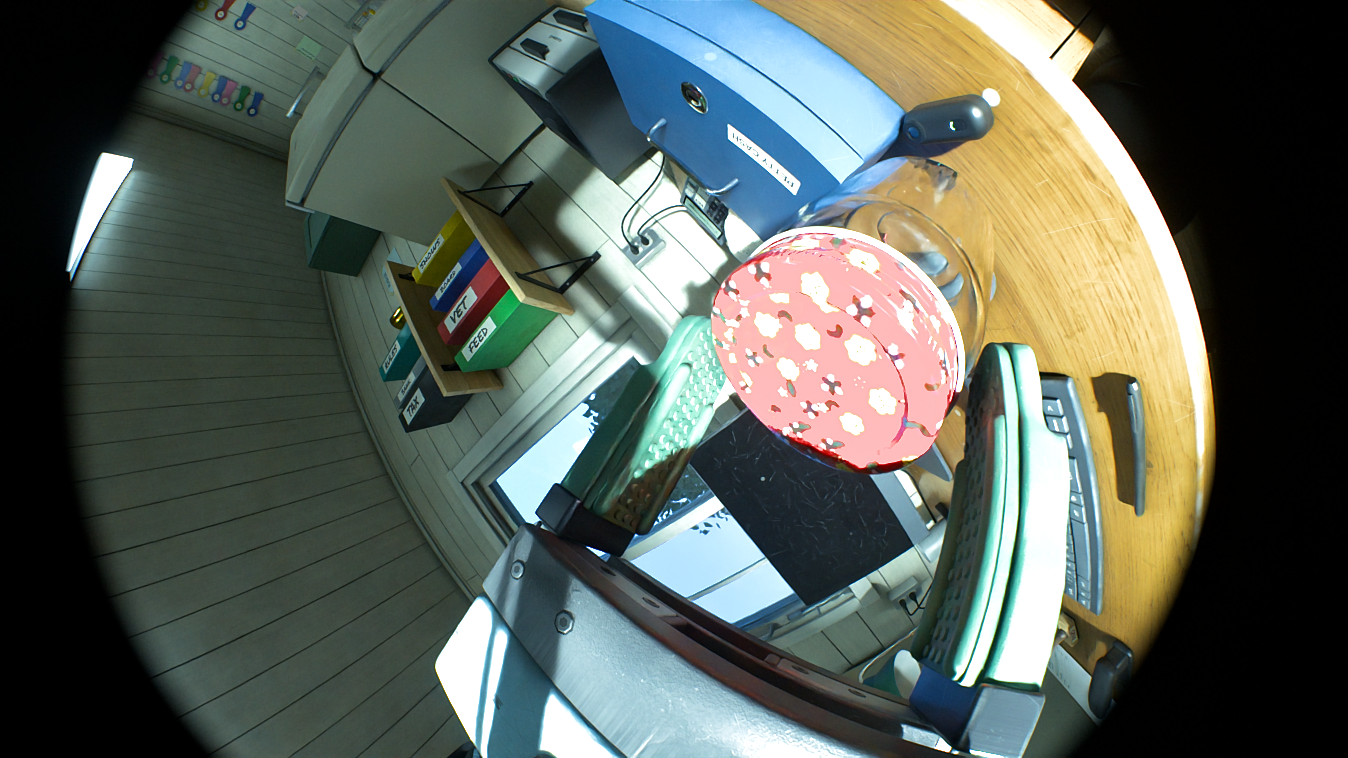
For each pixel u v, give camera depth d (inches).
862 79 4.76
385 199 29.21
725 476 24.55
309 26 29.58
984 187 4.20
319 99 18.21
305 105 50.46
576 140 28.66
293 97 44.58
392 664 26.58
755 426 23.43
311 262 41.25
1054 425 4.77
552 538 2.55
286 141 54.25
